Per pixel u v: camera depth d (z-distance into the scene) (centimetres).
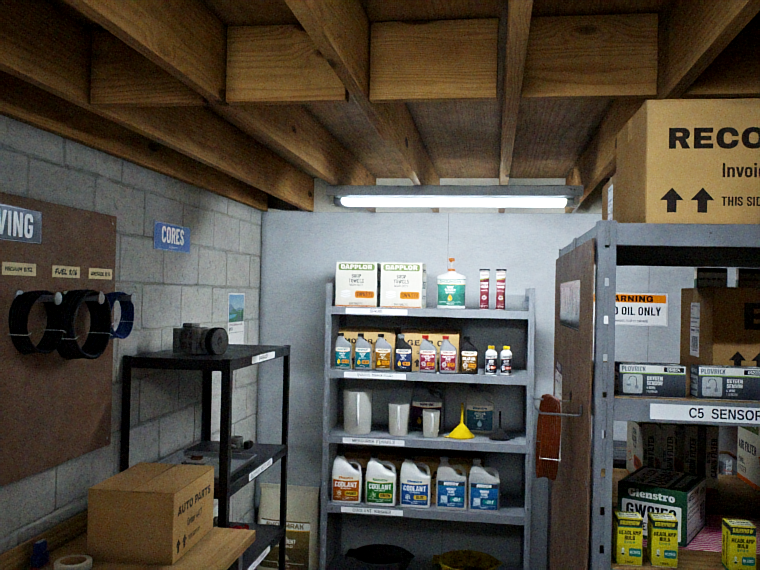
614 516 153.5
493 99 197.6
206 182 380.0
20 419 236.2
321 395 476.7
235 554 262.1
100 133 277.3
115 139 288.3
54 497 260.0
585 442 154.2
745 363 189.4
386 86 200.0
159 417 341.3
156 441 338.1
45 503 254.3
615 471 230.8
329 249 477.5
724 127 150.6
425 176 370.4
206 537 274.6
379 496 428.3
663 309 446.7
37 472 249.4
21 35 181.8
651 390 149.9
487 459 460.7
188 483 259.1
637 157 160.8
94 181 281.8
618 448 407.3
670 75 185.3
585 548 150.8
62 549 258.7
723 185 150.4
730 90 187.1
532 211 470.9
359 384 473.2
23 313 224.2
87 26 209.9
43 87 194.8
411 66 199.0
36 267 242.9
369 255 473.6
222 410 298.8
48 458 251.6
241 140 340.4
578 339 170.5
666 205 151.8
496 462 459.9
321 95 202.5
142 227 320.3
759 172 149.6
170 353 324.5
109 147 283.9
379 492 428.4
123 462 304.6
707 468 207.3
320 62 202.7
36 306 243.3
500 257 461.5
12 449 232.6
